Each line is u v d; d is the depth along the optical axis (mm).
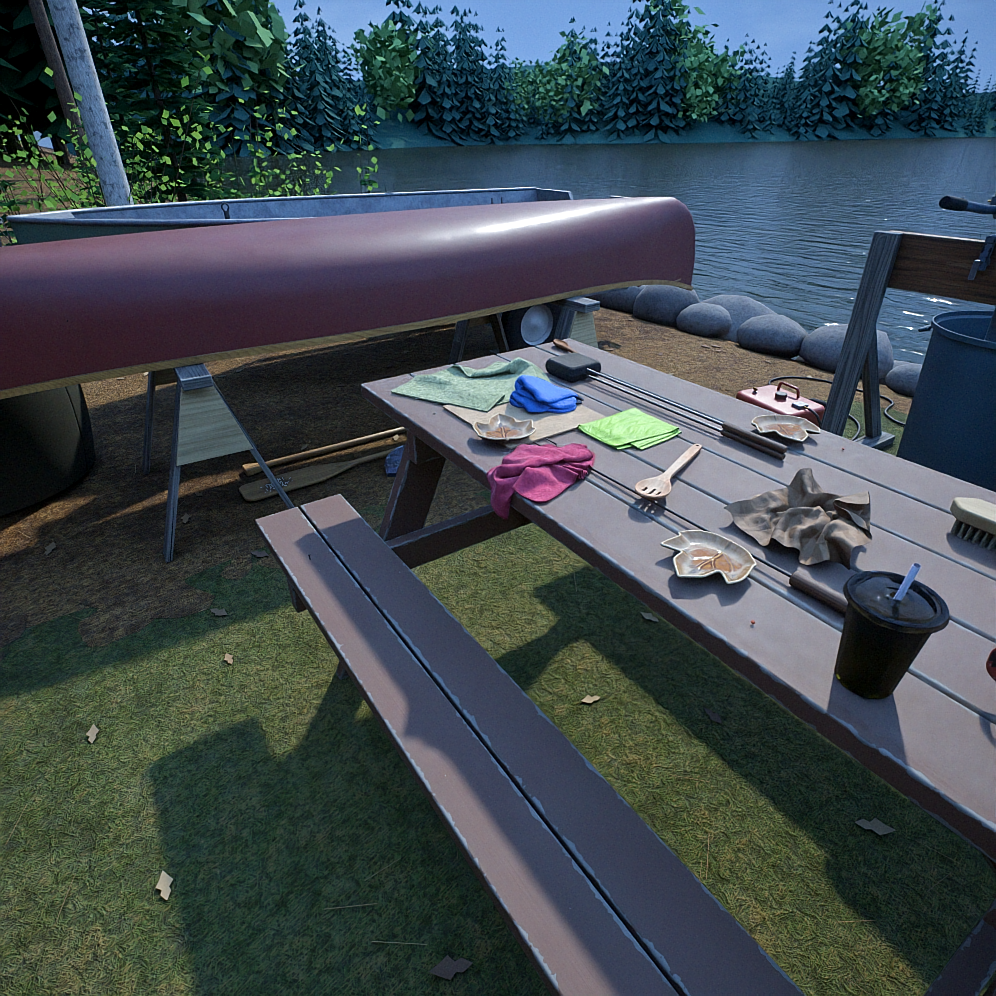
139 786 1466
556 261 2694
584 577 2132
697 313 4670
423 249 2327
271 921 1212
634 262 3130
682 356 4180
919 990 1105
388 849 1331
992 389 2229
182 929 1202
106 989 1119
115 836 1362
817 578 926
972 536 1007
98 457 2960
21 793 1453
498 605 2010
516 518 1810
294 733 1590
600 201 3056
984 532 1002
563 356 1708
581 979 751
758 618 852
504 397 1520
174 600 2046
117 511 2535
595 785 972
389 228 2352
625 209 3043
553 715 1631
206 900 1247
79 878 1286
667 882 846
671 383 1636
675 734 1577
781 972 755
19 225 2932
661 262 3354
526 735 1053
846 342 2504
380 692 1138
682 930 795
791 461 1250
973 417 2303
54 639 1895
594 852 882
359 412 3403
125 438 3142
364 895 1252
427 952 1164
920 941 1172
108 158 5957
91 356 1944
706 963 764
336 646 1242
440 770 998
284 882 1275
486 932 1192
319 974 1135
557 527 1067
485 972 1135
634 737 1570
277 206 4136
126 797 1442
